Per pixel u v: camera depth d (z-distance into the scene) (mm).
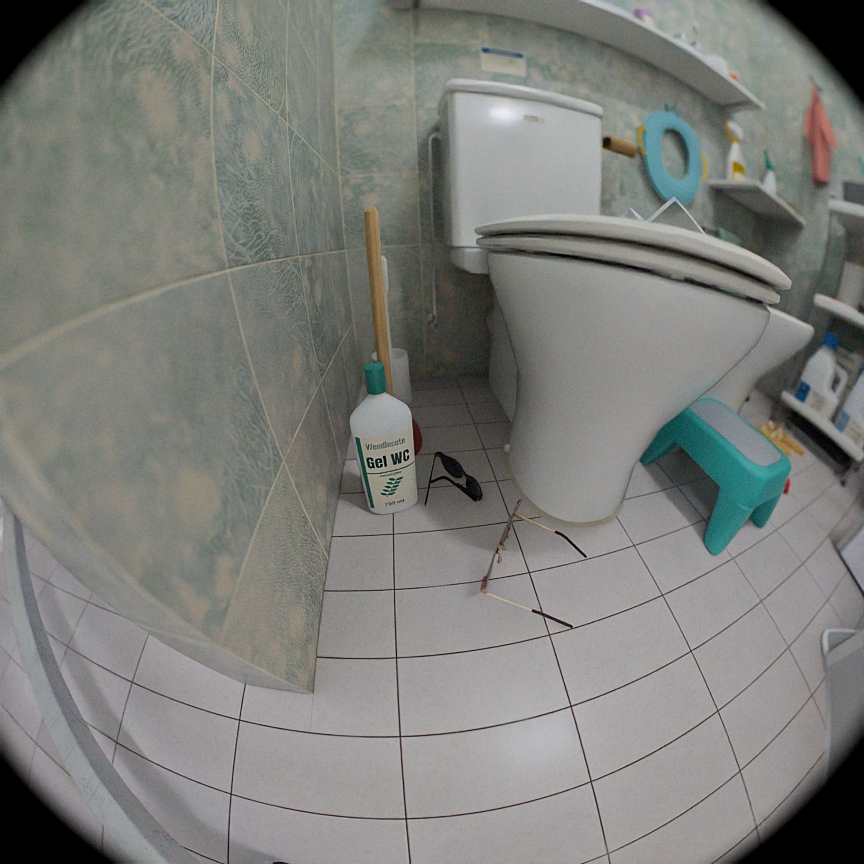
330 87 418
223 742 175
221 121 137
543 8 268
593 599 339
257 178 221
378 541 453
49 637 177
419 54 414
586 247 200
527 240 255
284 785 149
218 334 194
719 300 158
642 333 209
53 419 62
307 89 295
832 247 329
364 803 144
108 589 101
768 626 205
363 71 434
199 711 199
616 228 170
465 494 534
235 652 154
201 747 160
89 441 81
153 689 200
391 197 648
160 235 116
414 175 619
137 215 94
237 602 177
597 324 236
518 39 377
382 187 631
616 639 283
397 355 802
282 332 324
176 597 118
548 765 170
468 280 788
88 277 73
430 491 545
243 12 82
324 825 116
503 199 522
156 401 129
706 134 463
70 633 207
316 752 190
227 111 139
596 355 262
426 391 878
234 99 140
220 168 158
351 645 311
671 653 242
